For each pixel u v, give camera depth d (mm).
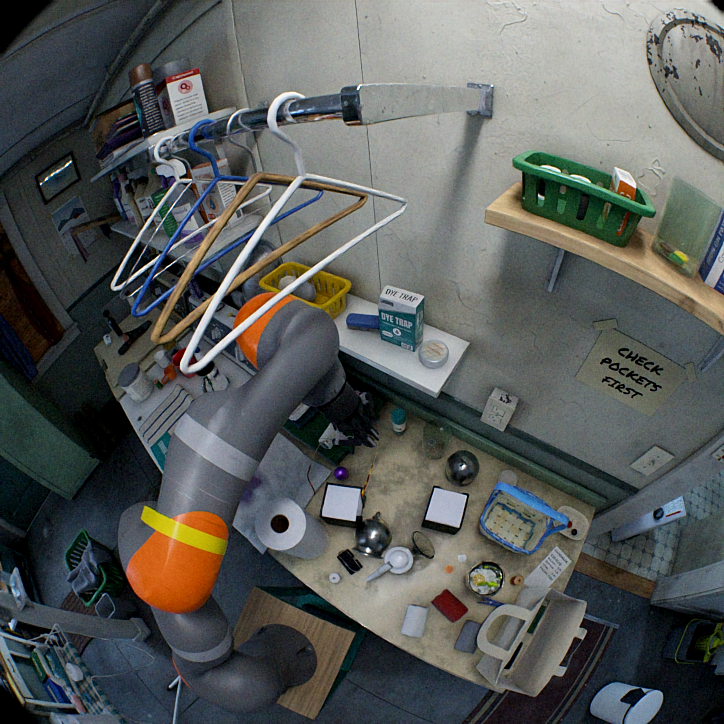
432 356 626
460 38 243
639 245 263
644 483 585
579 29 146
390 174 491
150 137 423
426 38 263
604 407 546
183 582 258
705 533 953
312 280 868
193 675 307
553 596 572
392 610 654
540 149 318
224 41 365
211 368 1117
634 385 462
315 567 739
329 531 807
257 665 414
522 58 227
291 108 196
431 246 560
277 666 468
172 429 1020
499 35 214
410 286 667
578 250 268
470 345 683
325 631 723
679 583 856
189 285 1212
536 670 400
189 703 780
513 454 856
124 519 309
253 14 291
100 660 768
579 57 181
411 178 475
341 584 707
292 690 573
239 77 442
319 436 973
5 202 654
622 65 152
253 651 515
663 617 889
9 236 811
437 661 547
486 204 434
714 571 630
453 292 608
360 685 1013
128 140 511
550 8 140
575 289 437
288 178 329
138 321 1477
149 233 894
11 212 750
